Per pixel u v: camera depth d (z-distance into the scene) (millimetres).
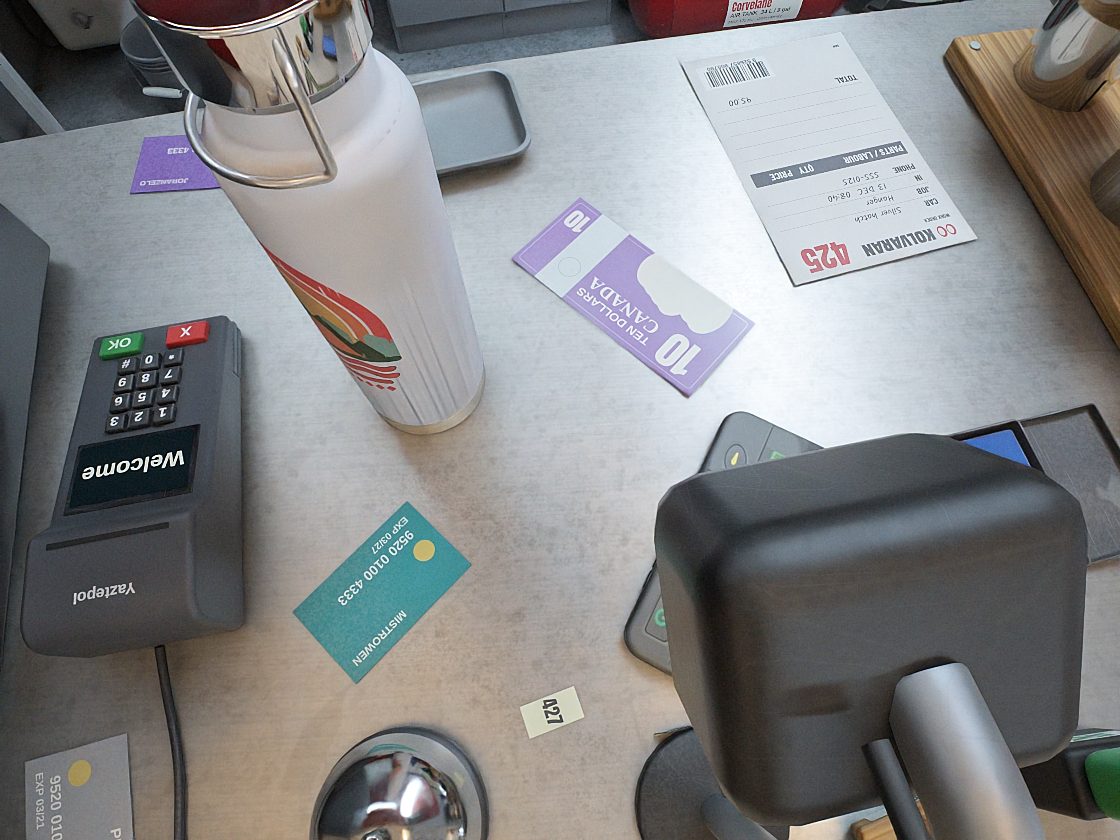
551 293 429
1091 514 368
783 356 411
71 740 328
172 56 163
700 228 449
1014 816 92
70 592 298
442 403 356
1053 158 451
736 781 112
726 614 103
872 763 97
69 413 397
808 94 496
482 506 375
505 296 428
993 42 495
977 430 375
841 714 105
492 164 461
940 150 476
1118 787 255
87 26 1685
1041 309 424
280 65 159
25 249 404
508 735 329
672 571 122
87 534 309
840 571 101
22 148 481
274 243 222
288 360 411
